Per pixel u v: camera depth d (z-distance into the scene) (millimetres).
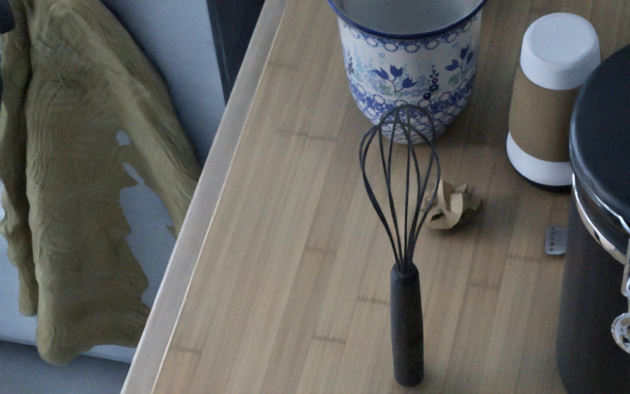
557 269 911
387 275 917
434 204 917
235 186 962
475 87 994
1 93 412
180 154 1509
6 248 1806
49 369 2073
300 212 947
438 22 962
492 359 880
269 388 879
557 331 860
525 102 888
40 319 1681
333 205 949
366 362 884
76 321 1717
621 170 697
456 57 894
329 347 892
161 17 1407
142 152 1560
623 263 719
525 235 926
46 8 1394
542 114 884
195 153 1543
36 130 1502
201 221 1016
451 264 918
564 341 834
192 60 1446
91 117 1529
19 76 1476
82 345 1772
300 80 1007
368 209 945
